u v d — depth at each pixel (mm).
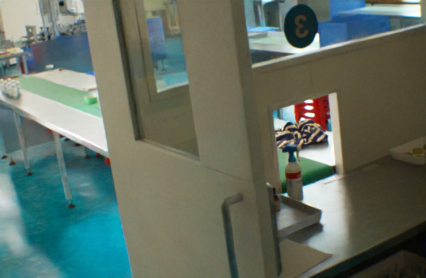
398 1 9170
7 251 4628
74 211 5240
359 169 3037
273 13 12755
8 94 6209
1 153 7302
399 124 3203
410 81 3199
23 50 10181
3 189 6031
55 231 4885
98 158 6575
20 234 4912
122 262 4233
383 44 3069
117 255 4345
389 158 3116
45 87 6279
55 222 5062
